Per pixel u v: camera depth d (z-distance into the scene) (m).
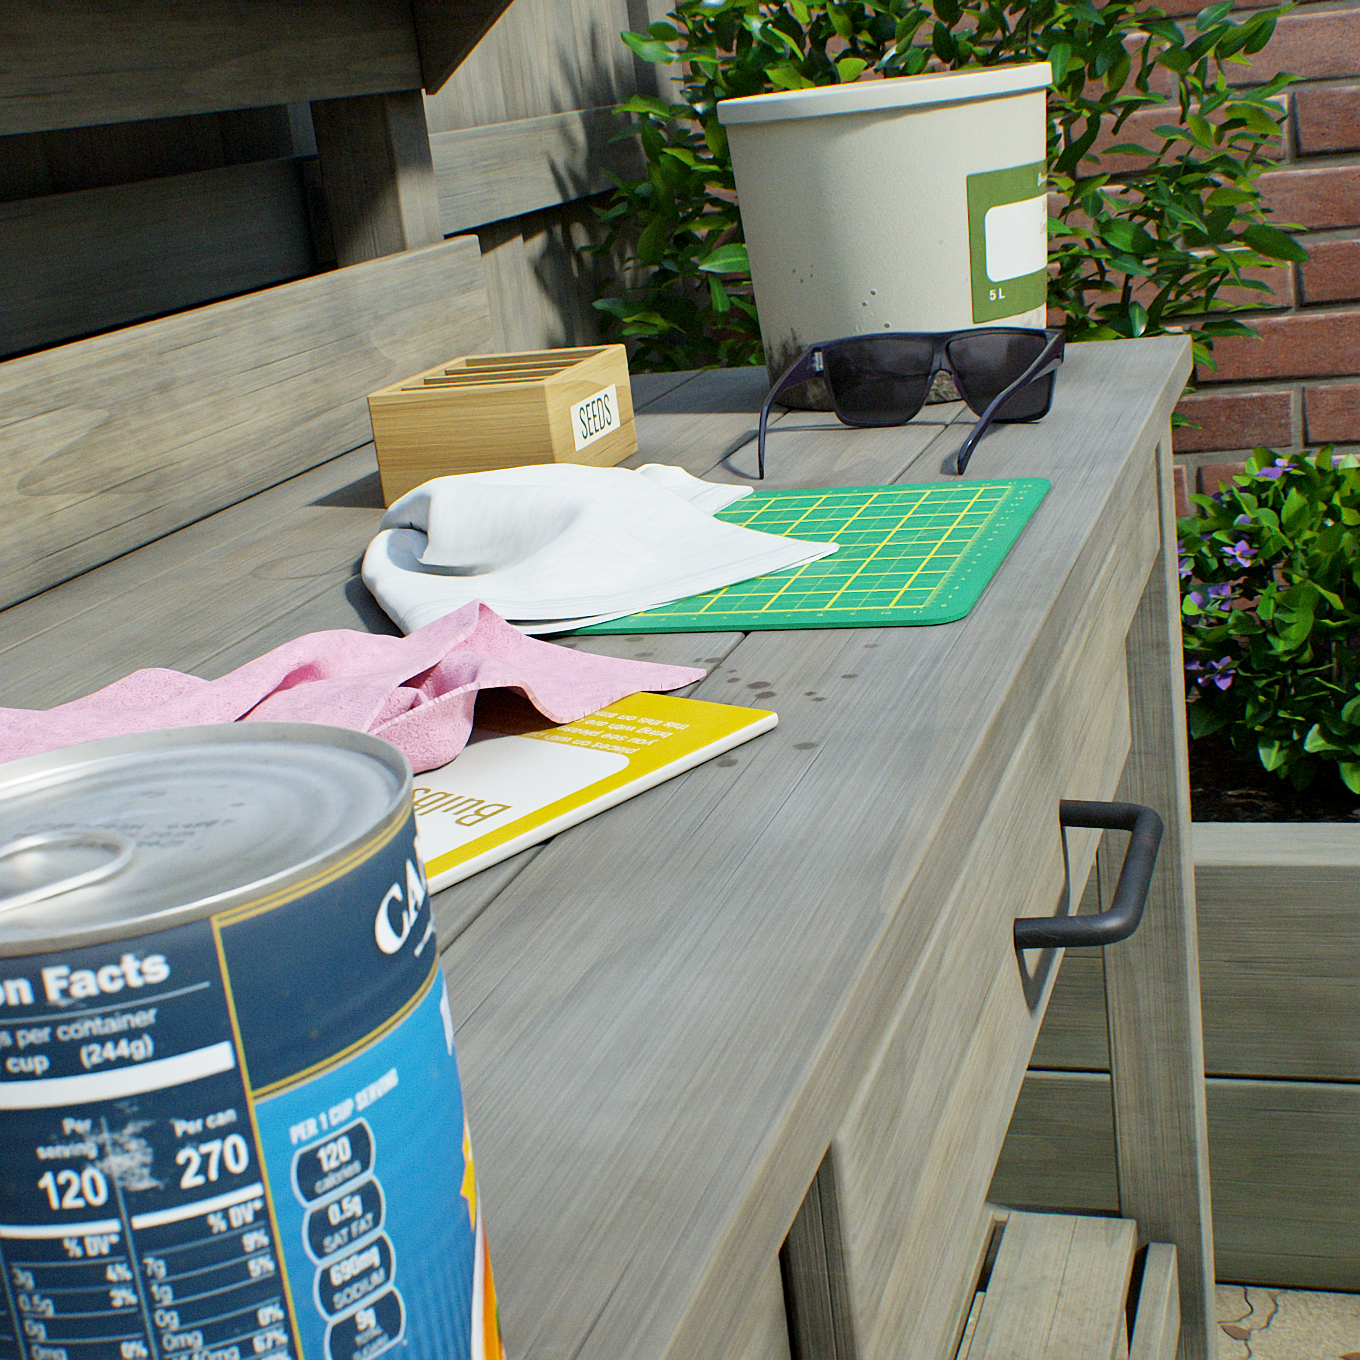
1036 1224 1.486
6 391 0.975
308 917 0.273
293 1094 0.275
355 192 1.424
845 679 0.708
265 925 0.268
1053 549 0.848
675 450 1.171
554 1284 0.372
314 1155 0.278
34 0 1.002
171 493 1.106
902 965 0.523
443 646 0.696
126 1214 0.269
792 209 1.198
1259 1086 1.724
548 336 1.945
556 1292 0.370
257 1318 0.278
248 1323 0.277
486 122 1.814
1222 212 1.869
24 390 0.988
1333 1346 1.693
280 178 1.421
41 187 1.204
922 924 0.546
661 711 0.677
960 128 1.164
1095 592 0.887
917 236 1.179
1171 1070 1.438
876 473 1.041
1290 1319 1.734
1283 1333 1.717
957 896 0.593
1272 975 1.692
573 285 2.013
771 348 1.262
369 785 0.309
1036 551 0.848
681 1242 0.381
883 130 1.159
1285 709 1.876
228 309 1.165
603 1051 0.459
